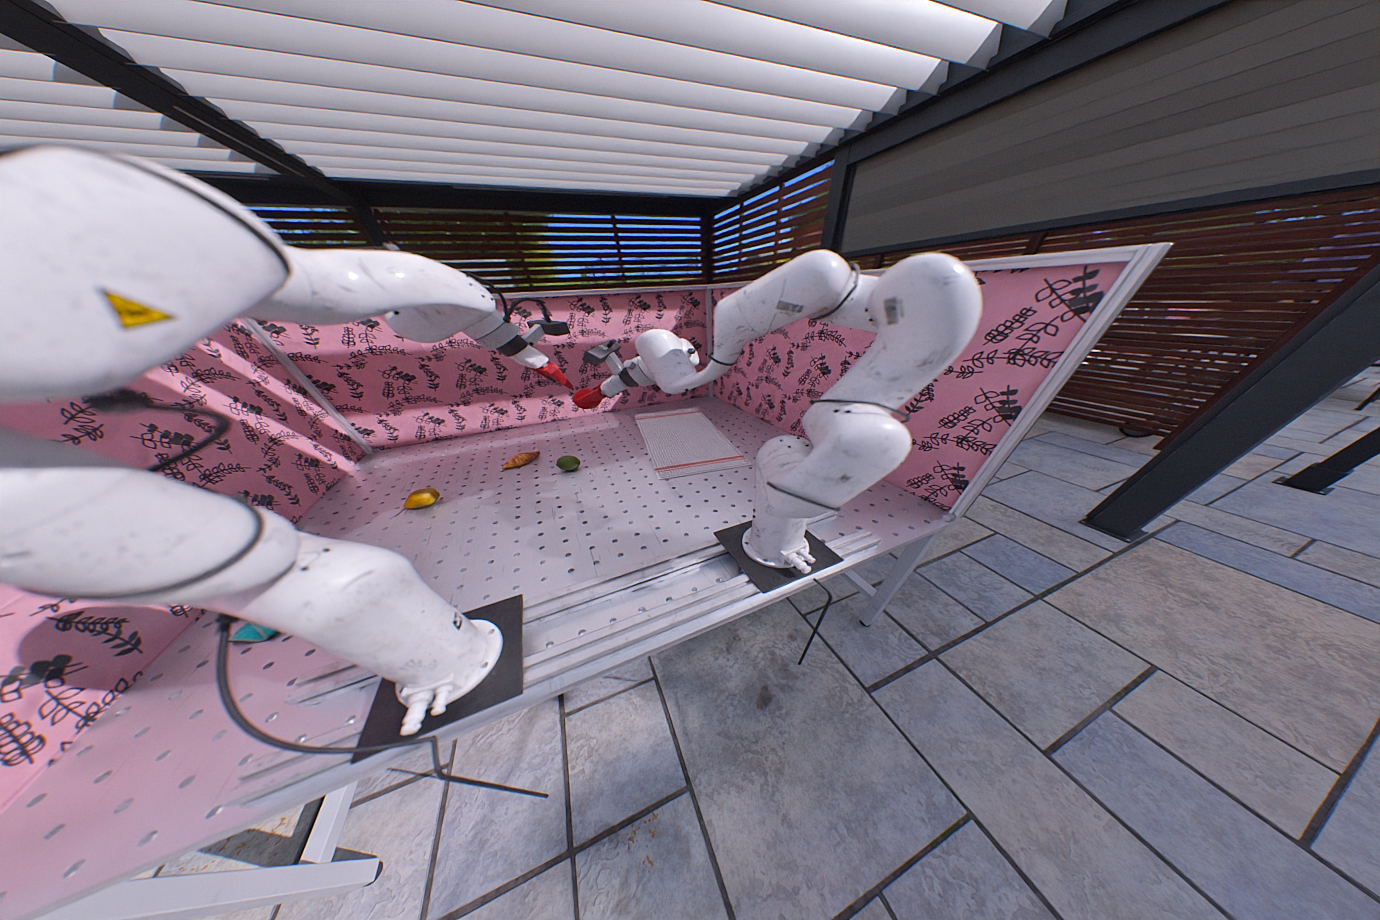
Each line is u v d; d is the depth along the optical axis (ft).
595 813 2.426
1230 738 2.647
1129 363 6.994
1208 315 5.990
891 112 5.341
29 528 0.523
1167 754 2.579
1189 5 3.121
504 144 6.081
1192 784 2.423
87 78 3.774
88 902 1.194
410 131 5.221
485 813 2.452
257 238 0.658
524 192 9.382
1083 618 3.626
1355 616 3.507
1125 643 3.361
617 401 4.906
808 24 3.456
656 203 11.064
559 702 3.116
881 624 3.669
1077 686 3.030
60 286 0.451
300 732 1.361
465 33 3.435
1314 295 5.122
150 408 0.585
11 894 1.007
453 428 4.214
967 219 5.278
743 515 2.551
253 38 3.356
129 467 0.639
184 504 0.678
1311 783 2.397
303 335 3.160
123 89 3.906
